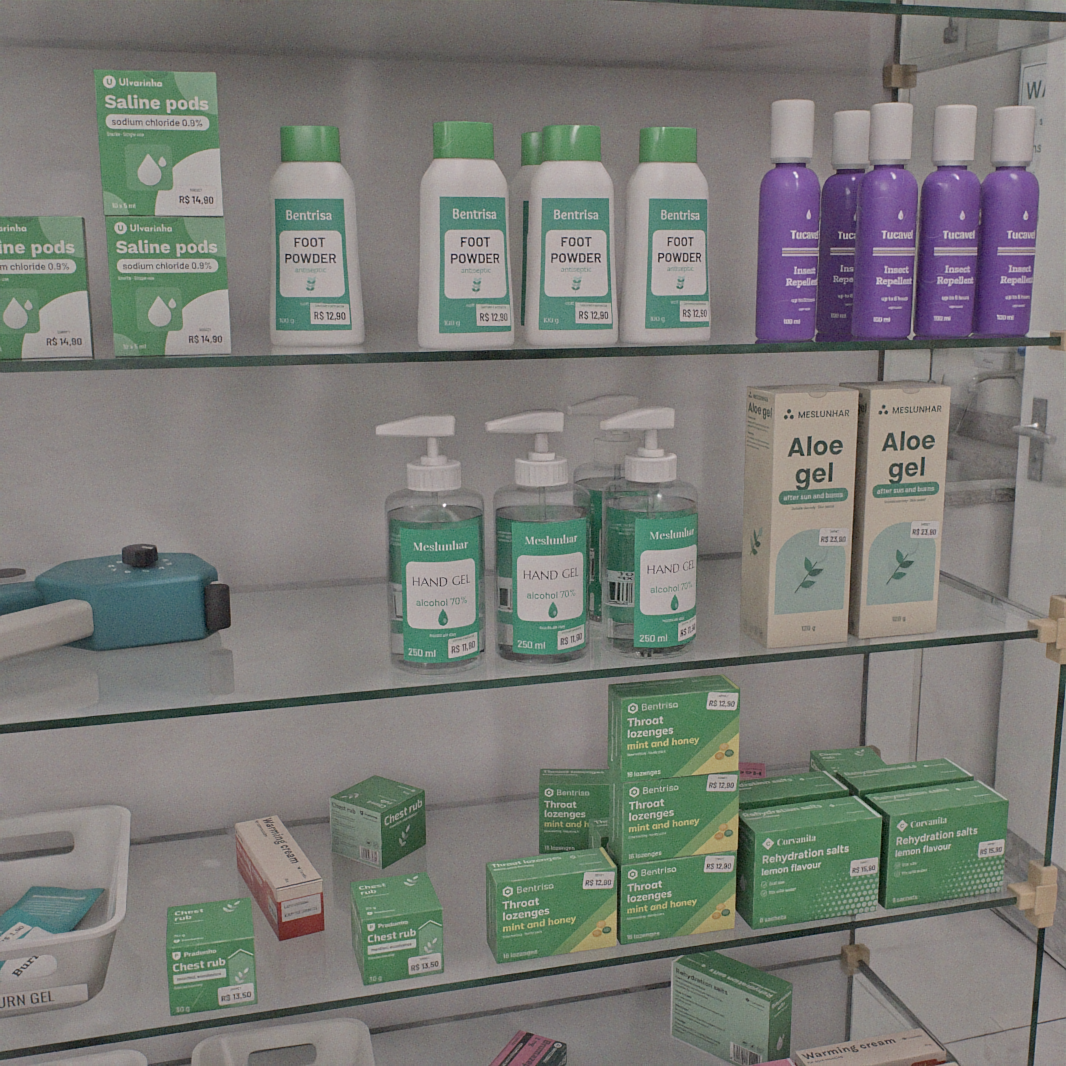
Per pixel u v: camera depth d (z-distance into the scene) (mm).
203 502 985
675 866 863
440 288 739
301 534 1009
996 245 842
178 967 780
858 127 854
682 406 1073
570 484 1060
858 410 848
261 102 939
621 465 1069
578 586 808
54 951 768
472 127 733
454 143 731
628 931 863
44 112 903
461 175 732
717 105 1030
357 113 958
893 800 918
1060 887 2498
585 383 1047
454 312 742
